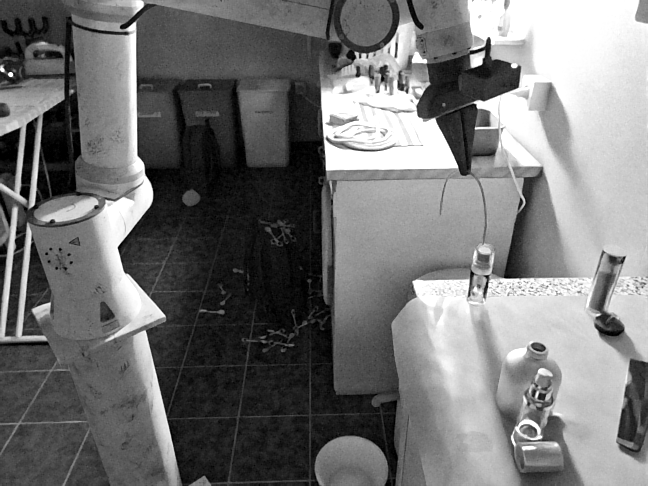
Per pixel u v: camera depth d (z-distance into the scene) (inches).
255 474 63.95
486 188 58.58
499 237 61.96
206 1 24.56
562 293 37.54
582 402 28.72
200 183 130.50
